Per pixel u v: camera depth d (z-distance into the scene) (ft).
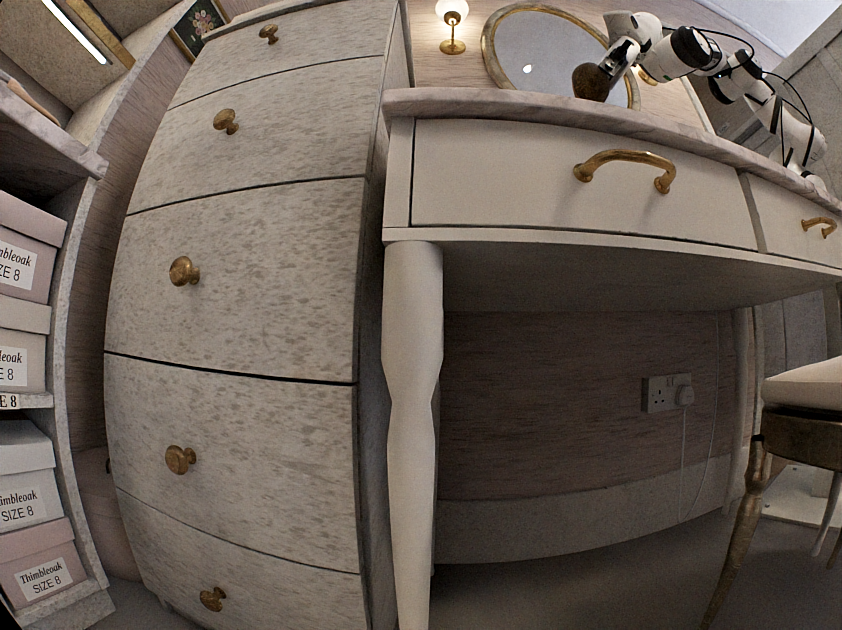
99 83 0.921
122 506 0.788
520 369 2.168
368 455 1.008
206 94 1.140
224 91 1.127
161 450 0.846
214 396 0.881
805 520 0.853
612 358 2.154
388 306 0.833
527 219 0.840
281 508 0.814
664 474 1.924
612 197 0.848
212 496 0.817
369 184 1.059
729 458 1.884
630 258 0.914
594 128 0.896
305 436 0.857
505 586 1.556
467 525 1.935
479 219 0.843
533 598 1.384
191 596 0.713
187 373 0.897
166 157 1.074
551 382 2.144
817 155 1.251
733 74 1.522
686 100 2.610
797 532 0.833
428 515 0.754
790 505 1.158
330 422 0.863
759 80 1.447
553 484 2.009
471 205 0.851
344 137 1.027
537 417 2.105
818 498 0.952
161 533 0.775
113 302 0.957
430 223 0.847
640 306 1.903
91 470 1.057
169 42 1.786
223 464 0.840
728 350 2.109
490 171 0.869
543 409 2.113
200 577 0.742
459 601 1.426
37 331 0.600
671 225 0.829
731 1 2.774
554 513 1.924
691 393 1.879
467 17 2.854
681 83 2.668
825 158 2.041
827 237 0.807
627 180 0.858
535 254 0.929
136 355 0.913
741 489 1.801
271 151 1.032
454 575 1.728
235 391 0.884
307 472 0.836
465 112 0.891
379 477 1.162
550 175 0.863
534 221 0.839
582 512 1.911
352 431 0.861
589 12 2.917
